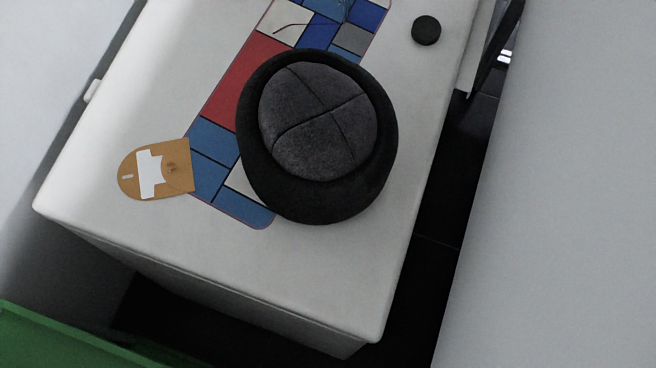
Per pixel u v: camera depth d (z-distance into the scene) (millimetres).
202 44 961
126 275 1513
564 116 566
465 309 729
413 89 939
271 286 808
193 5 992
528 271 517
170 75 936
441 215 1760
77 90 1023
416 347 1606
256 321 1355
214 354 1584
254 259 822
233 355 1585
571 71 596
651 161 345
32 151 950
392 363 1588
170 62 946
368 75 816
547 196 535
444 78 949
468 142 1859
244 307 1081
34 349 804
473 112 1903
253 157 764
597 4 581
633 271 322
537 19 902
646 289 302
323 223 821
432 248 1718
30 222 1009
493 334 563
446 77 950
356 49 965
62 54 948
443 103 931
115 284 1461
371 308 800
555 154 554
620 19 492
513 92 901
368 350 1600
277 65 818
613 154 408
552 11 802
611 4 533
